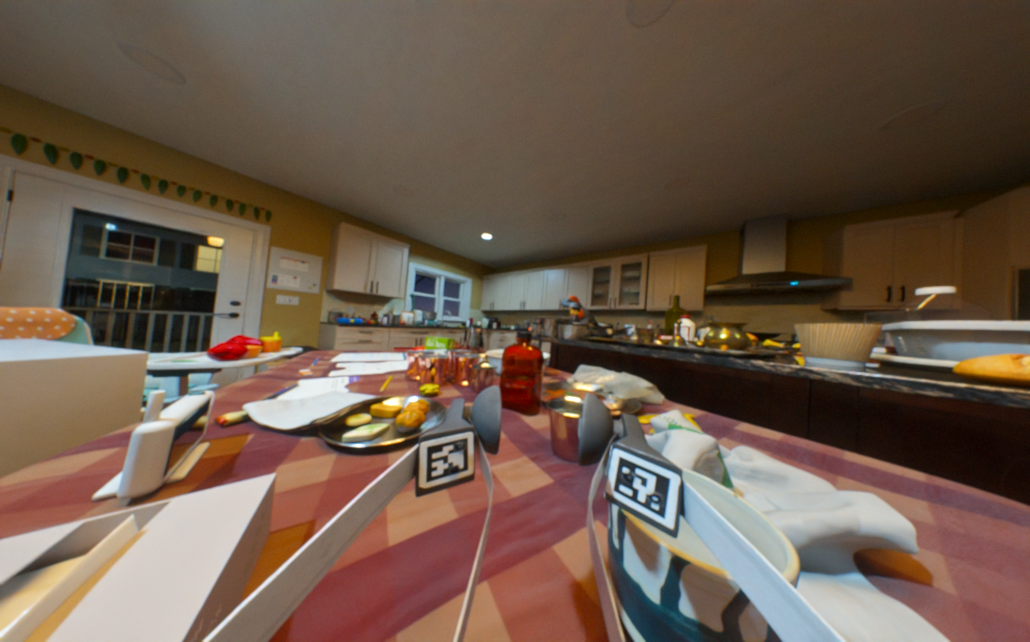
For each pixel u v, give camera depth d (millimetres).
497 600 134
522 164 1724
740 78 1083
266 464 246
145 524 137
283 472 235
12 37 1056
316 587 136
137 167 1617
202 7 921
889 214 2012
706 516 54
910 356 494
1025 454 355
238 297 2025
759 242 2312
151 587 97
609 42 971
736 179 1777
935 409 416
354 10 908
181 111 1406
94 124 1491
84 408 403
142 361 456
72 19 979
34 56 1133
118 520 132
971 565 163
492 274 4841
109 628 84
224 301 1963
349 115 1378
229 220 1953
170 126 1524
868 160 1532
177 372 692
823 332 444
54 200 1408
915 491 242
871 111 1208
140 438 187
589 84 1141
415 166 1802
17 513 169
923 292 576
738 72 1059
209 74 1179
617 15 887
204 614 94
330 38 1003
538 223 2685
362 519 52
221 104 1346
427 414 396
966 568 161
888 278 1810
